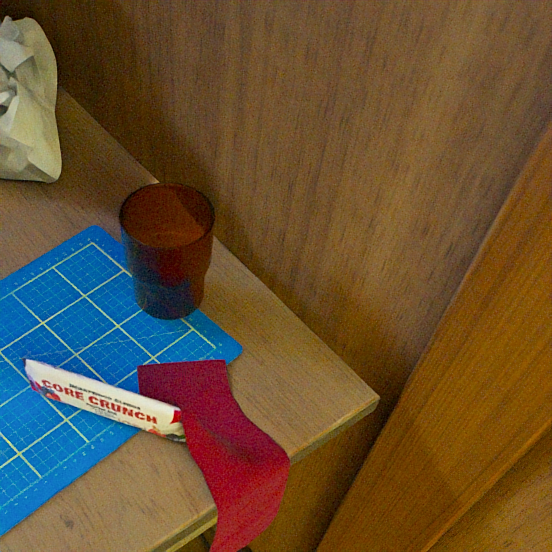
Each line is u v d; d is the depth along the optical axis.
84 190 0.661
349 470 0.746
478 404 0.491
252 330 0.583
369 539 0.764
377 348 0.581
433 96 0.400
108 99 0.741
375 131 0.451
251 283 0.608
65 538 0.489
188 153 0.664
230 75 0.545
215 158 0.629
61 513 0.499
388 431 0.610
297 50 0.470
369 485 0.695
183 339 0.574
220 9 0.512
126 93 0.701
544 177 0.354
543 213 0.366
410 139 0.431
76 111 0.718
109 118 0.763
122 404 0.502
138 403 0.495
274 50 0.489
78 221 0.641
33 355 0.563
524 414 0.459
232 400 0.546
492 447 0.504
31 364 0.506
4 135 0.591
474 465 0.534
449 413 0.524
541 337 0.412
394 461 0.629
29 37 0.622
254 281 0.610
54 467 0.514
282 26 0.469
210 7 0.520
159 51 0.610
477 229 0.426
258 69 0.514
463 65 0.374
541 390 0.435
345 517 0.785
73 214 0.645
